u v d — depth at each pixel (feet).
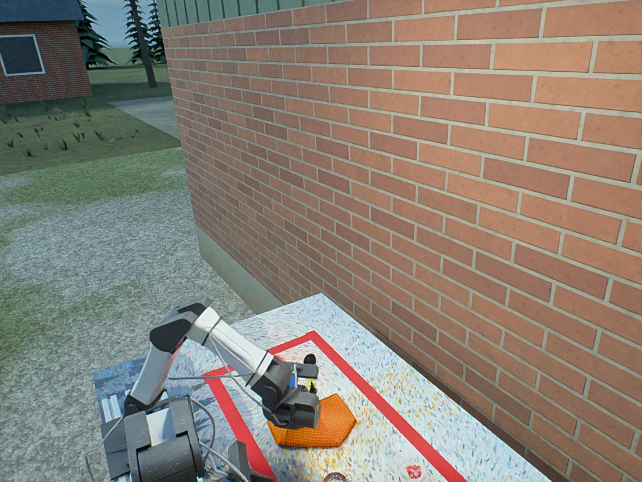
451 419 4.098
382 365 4.804
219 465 3.778
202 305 3.265
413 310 5.300
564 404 3.862
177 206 17.331
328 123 5.815
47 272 12.748
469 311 4.532
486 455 3.739
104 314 10.600
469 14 3.684
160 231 15.108
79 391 8.272
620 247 3.145
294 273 7.901
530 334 3.974
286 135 6.862
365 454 3.804
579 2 2.975
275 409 3.187
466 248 4.352
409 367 4.755
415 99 4.423
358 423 4.108
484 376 4.586
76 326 10.204
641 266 3.062
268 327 5.537
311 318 5.667
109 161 24.649
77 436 7.320
